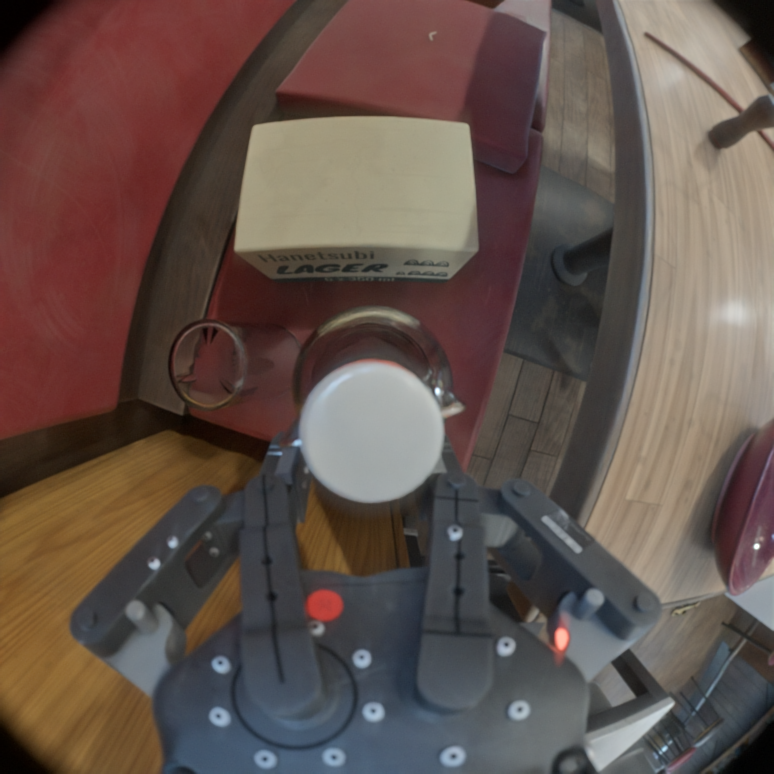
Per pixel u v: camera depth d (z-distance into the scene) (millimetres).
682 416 110
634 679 280
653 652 1001
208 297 363
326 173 231
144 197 231
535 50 282
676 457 112
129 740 61
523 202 358
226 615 190
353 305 365
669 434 110
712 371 109
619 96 110
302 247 239
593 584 56
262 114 336
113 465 314
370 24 274
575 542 68
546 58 329
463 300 369
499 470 840
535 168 354
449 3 268
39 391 171
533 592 75
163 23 114
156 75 153
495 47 282
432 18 273
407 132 228
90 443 303
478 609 50
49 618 99
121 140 166
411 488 72
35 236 127
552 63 709
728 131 78
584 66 708
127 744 58
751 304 106
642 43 87
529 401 824
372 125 227
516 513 81
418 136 229
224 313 361
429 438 70
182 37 145
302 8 297
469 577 57
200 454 449
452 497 86
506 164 332
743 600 715
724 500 108
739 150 95
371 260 278
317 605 56
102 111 128
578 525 73
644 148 98
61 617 106
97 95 113
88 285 203
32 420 166
